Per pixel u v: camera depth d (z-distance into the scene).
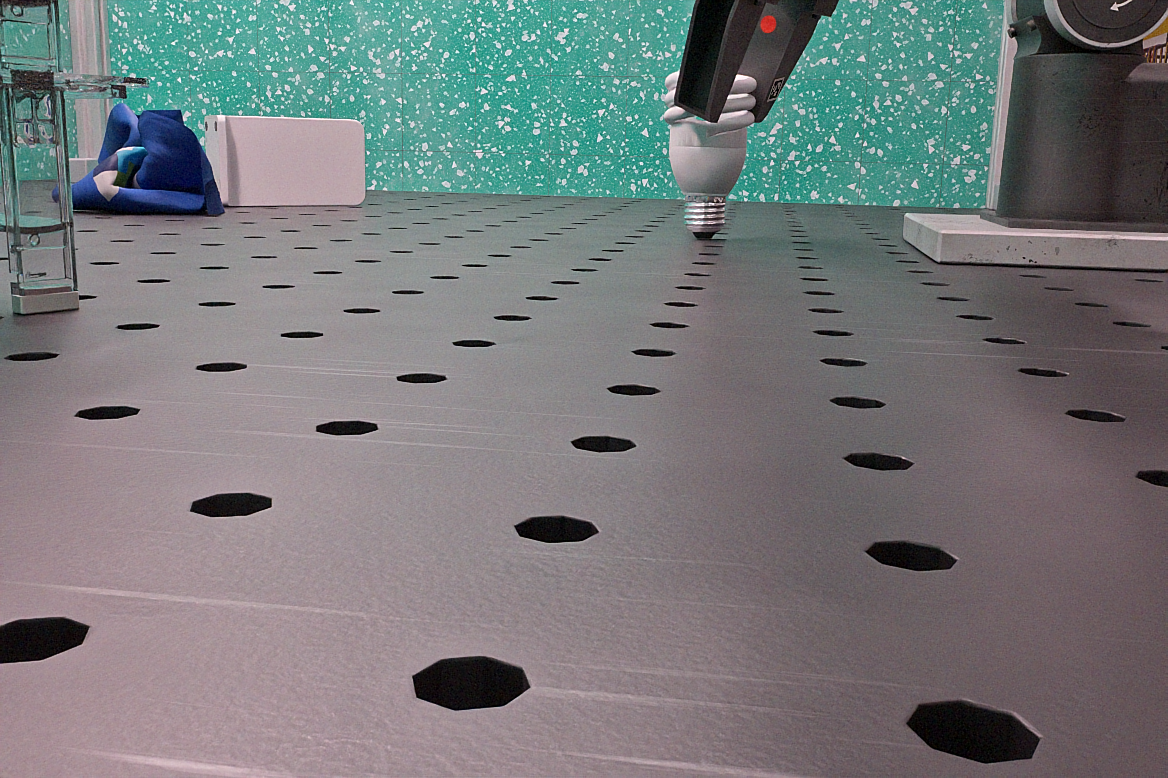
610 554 0.160
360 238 0.655
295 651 0.127
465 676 0.127
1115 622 0.141
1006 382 0.286
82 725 0.110
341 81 1.259
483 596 0.144
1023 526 0.176
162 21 1.277
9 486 0.184
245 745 0.107
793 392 0.269
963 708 0.120
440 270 0.503
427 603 0.141
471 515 0.175
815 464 0.208
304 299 0.404
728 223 0.858
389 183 1.273
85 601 0.140
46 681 0.119
